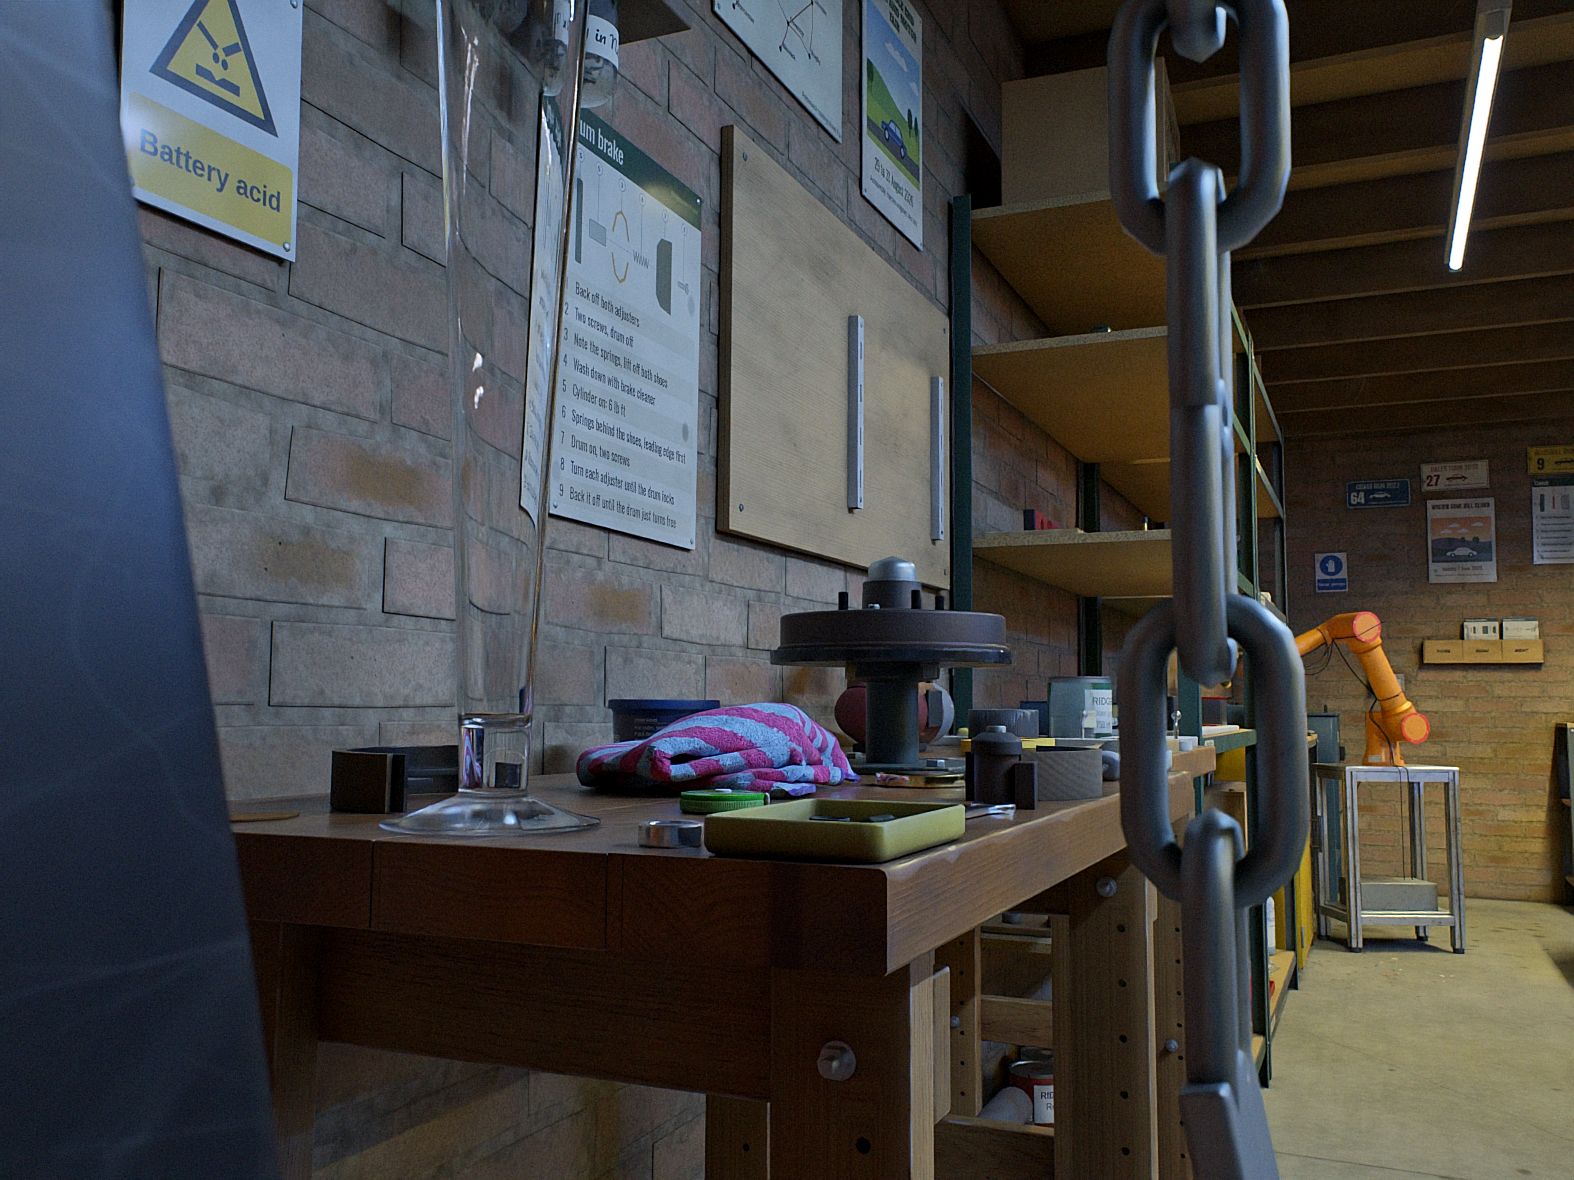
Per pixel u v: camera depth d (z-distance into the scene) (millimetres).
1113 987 1207
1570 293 4795
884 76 2207
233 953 107
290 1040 758
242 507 941
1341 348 5648
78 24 97
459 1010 742
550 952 721
